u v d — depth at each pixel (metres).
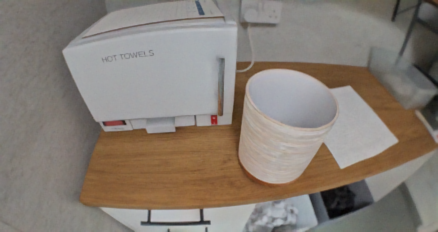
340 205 0.994
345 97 0.604
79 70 0.315
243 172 0.409
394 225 0.951
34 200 0.222
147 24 0.323
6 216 0.144
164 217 0.471
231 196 0.369
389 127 0.503
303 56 0.765
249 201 0.368
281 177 0.340
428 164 0.881
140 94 0.380
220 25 0.308
